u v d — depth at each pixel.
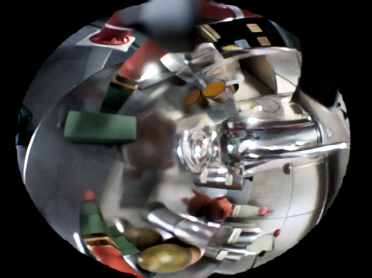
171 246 0.058
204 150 0.151
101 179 0.062
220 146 0.107
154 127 0.121
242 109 0.547
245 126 0.090
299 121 0.057
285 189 0.186
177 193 0.131
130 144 0.093
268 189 0.242
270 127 0.078
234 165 0.094
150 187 0.100
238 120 0.101
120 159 0.082
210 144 0.134
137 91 0.106
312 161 0.137
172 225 0.104
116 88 0.056
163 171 0.121
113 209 0.058
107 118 0.057
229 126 0.103
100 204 0.050
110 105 0.078
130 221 0.064
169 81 0.160
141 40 0.935
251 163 0.083
